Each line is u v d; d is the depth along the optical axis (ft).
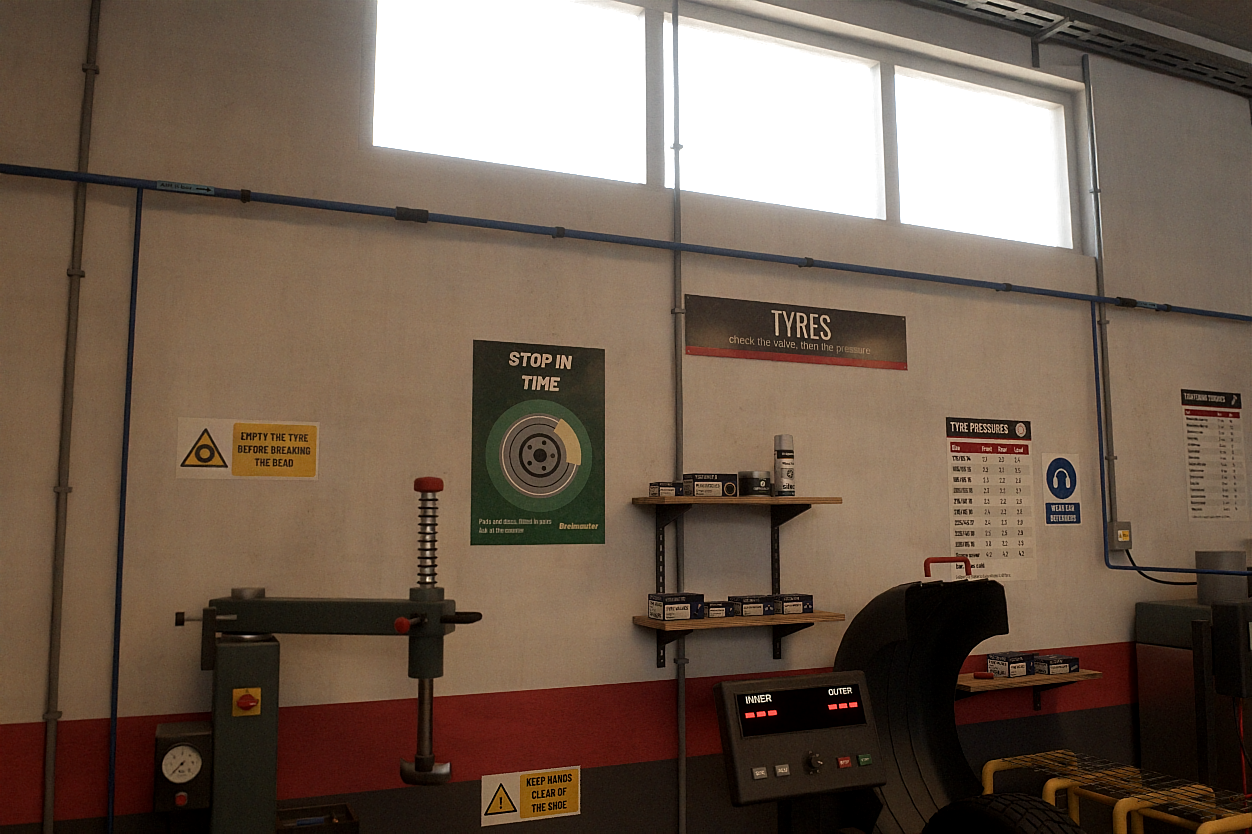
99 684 7.902
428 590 7.648
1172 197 13.808
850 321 11.270
